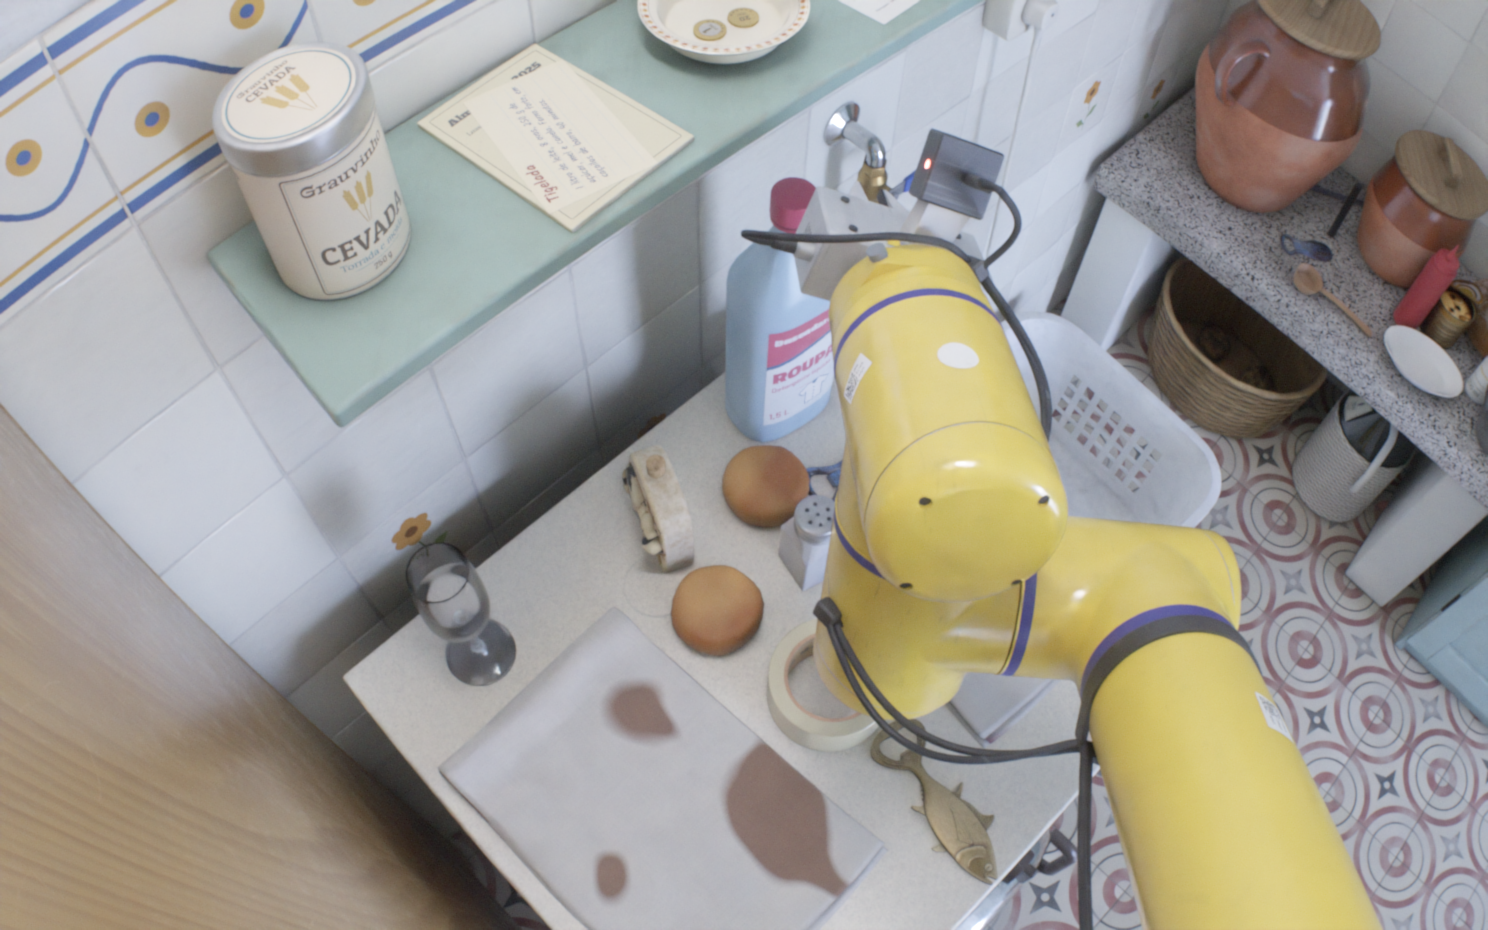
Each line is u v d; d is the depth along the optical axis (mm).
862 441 540
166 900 272
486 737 911
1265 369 2123
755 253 897
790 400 1032
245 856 402
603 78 702
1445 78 1529
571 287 962
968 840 882
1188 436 1816
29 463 527
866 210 679
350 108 512
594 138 666
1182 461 1851
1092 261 2008
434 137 672
